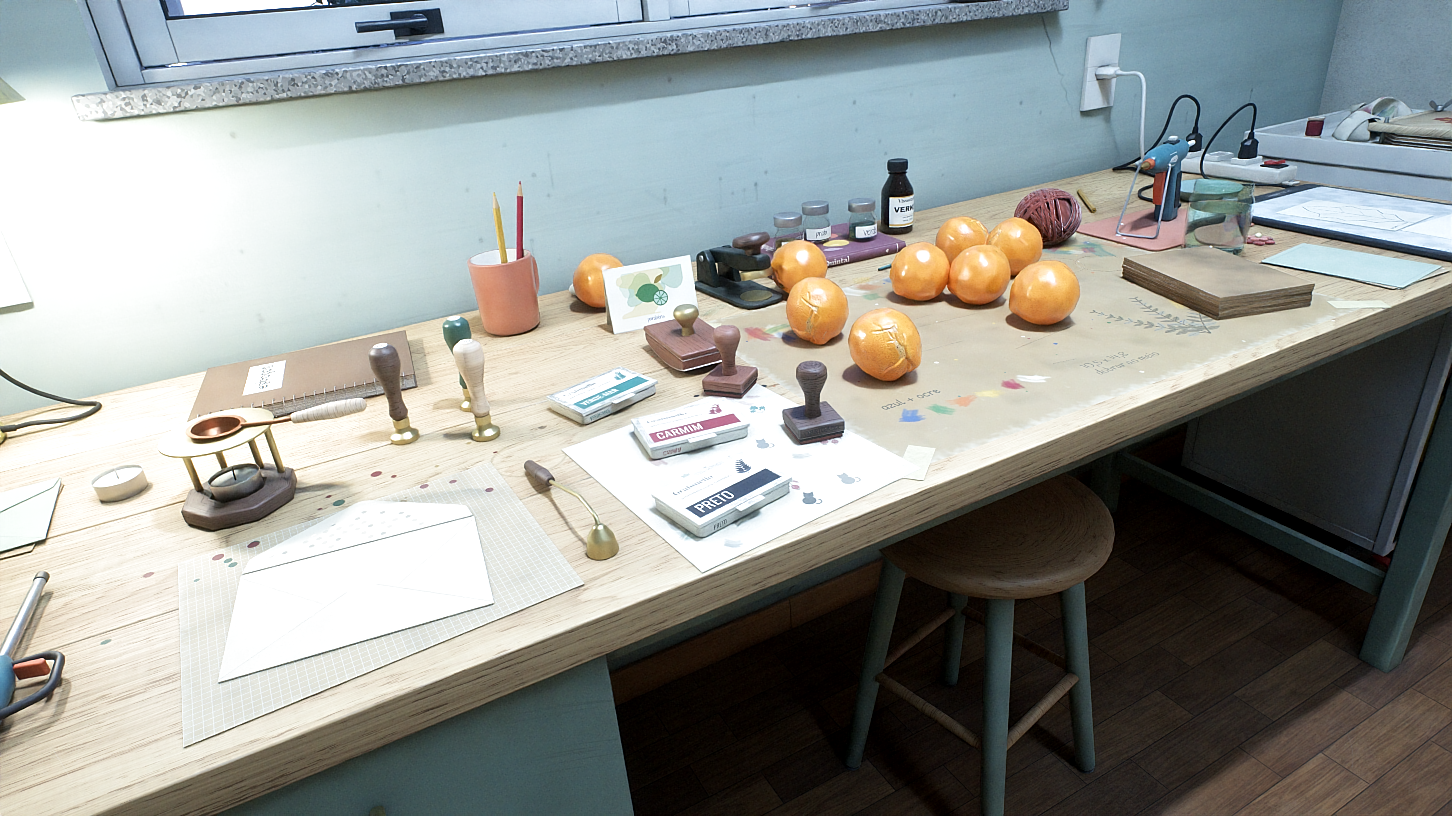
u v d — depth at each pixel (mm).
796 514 616
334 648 520
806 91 1233
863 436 715
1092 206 1305
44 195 862
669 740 1392
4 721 487
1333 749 1281
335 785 503
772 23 1158
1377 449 1473
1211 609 1574
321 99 948
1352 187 1322
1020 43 1388
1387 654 1395
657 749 1377
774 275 1036
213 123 908
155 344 956
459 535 622
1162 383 764
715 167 1207
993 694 1052
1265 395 1625
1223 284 903
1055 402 745
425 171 1026
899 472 658
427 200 1039
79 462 783
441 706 500
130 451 796
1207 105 1662
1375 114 1487
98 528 674
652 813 1270
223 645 532
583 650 536
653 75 1117
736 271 1100
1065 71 1456
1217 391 782
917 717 1397
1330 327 847
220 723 472
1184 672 1441
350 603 559
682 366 845
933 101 1347
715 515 598
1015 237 1024
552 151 1090
